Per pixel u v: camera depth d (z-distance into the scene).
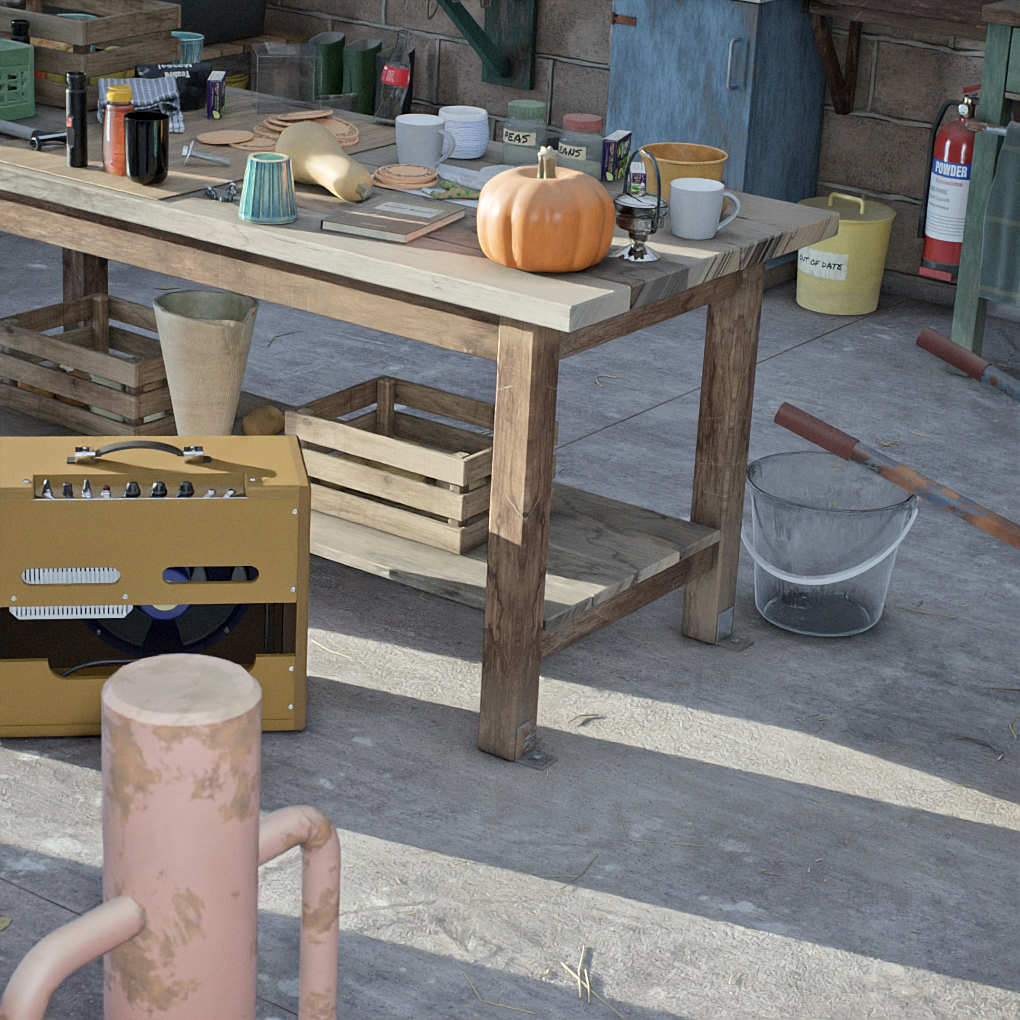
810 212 4.142
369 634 4.355
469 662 4.266
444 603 4.502
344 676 4.187
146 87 4.480
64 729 3.908
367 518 4.214
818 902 3.551
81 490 3.812
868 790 3.890
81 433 4.606
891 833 3.759
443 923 3.443
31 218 4.250
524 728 3.915
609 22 6.930
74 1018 3.175
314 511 4.284
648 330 6.192
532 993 3.286
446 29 7.265
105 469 3.849
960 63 6.344
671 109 6.411
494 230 3.669
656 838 3.706
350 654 4.272
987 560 4.839
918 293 6.586
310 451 4.251
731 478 4.282
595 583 4.044
